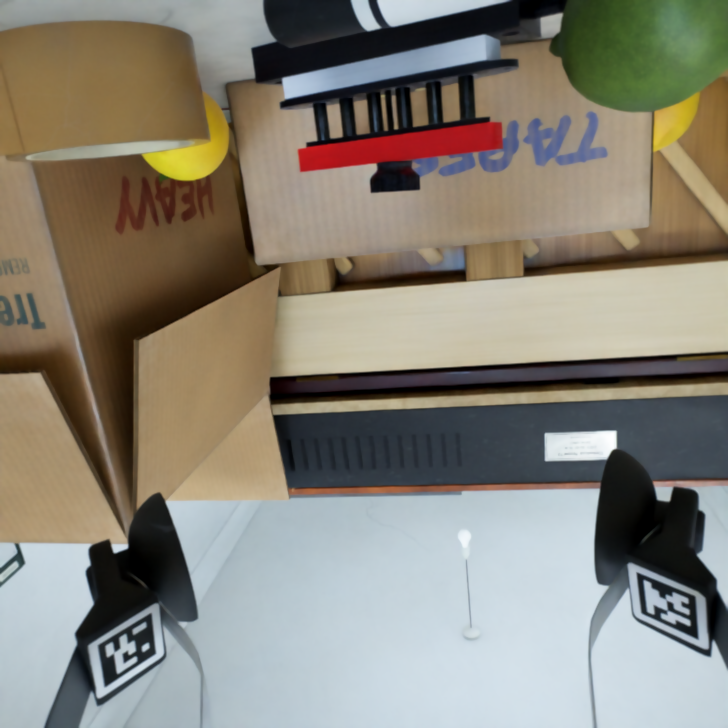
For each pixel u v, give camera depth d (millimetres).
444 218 457
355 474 879
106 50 261
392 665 2863
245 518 4225
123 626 147
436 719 2559
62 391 452
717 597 139
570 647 2848
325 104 346
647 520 168
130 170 507
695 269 741
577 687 2633
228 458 846
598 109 424
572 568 3381
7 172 404
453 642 2958
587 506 3946
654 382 787
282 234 473
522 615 3079
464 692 2673
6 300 435
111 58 262
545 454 825
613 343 785
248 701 2755
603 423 799
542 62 418
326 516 4179
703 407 772
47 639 2392
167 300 556
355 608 3265
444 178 448
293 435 874
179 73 286
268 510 4341
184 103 290
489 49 290
